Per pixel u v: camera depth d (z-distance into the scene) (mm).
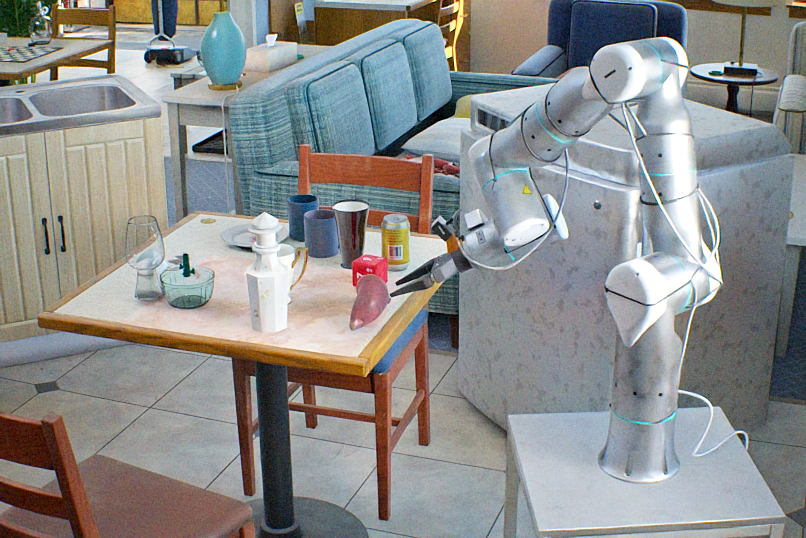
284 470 2916
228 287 2690
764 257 3296
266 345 2399
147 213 4052
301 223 2940
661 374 2162
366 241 2976
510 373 3455
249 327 2482
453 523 3137
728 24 7291
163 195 4057
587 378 3187
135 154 3965
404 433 3602
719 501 2155
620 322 2150
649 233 2178
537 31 7725
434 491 3289
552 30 6260
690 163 2123
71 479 1885
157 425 3641
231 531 2290
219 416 3700
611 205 2979
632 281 2104
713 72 5880
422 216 3273
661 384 2169
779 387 3858
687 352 3231
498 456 3468
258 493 3277
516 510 2542
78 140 3861
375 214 3341
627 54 2035
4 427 1889
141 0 10602
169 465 3414
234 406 3764
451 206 3937
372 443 3544
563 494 2191
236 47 4406
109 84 4303
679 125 2100
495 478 3352
